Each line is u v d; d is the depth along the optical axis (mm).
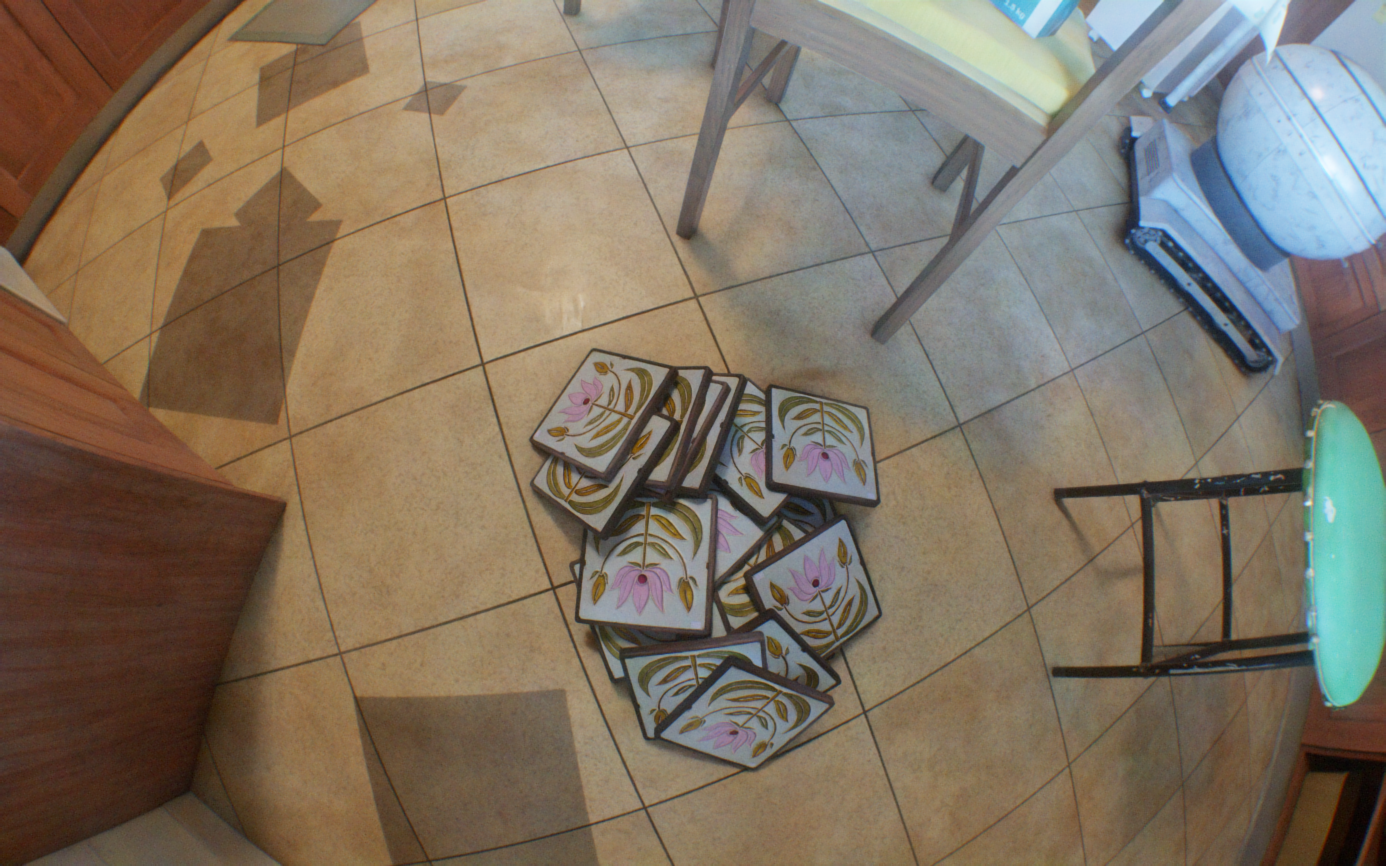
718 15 986
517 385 708
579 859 543
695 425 604
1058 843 580
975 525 720
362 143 803
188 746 473
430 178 790
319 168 781
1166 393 844
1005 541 719
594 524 574
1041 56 374
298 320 700
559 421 669
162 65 831
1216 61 652
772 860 563
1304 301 942
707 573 561
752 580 584
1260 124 529
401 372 696
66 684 259
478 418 691
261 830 481
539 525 662
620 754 594
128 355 646
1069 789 610
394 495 651
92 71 596
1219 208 744
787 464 646
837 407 719
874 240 837
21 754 179
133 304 672
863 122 923
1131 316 885
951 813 595
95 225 706
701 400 612
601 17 949
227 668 548
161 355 656
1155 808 598
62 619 260
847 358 769
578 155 826
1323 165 422
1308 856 349
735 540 622
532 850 540
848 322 786
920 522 713
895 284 817
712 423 608
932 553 702
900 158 905
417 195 778
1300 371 973
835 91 942
